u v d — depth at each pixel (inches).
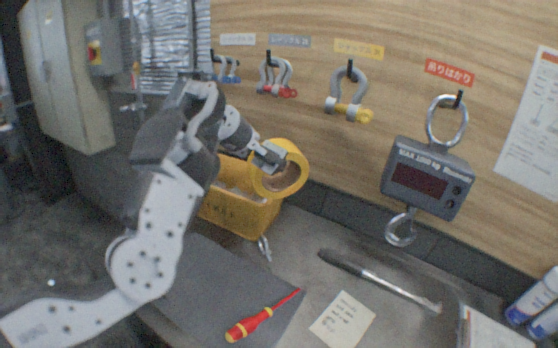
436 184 13.73
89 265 24.48
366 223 26.60
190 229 29.20
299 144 26.31
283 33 20.90
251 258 25.00
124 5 34.80
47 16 39.44
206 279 22.92
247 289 21.71
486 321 12.81
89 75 46.36
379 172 21.17
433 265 21.48
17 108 73.43
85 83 46.49
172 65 35.46
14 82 68.38
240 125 12.80
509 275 13.43
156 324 18.98
